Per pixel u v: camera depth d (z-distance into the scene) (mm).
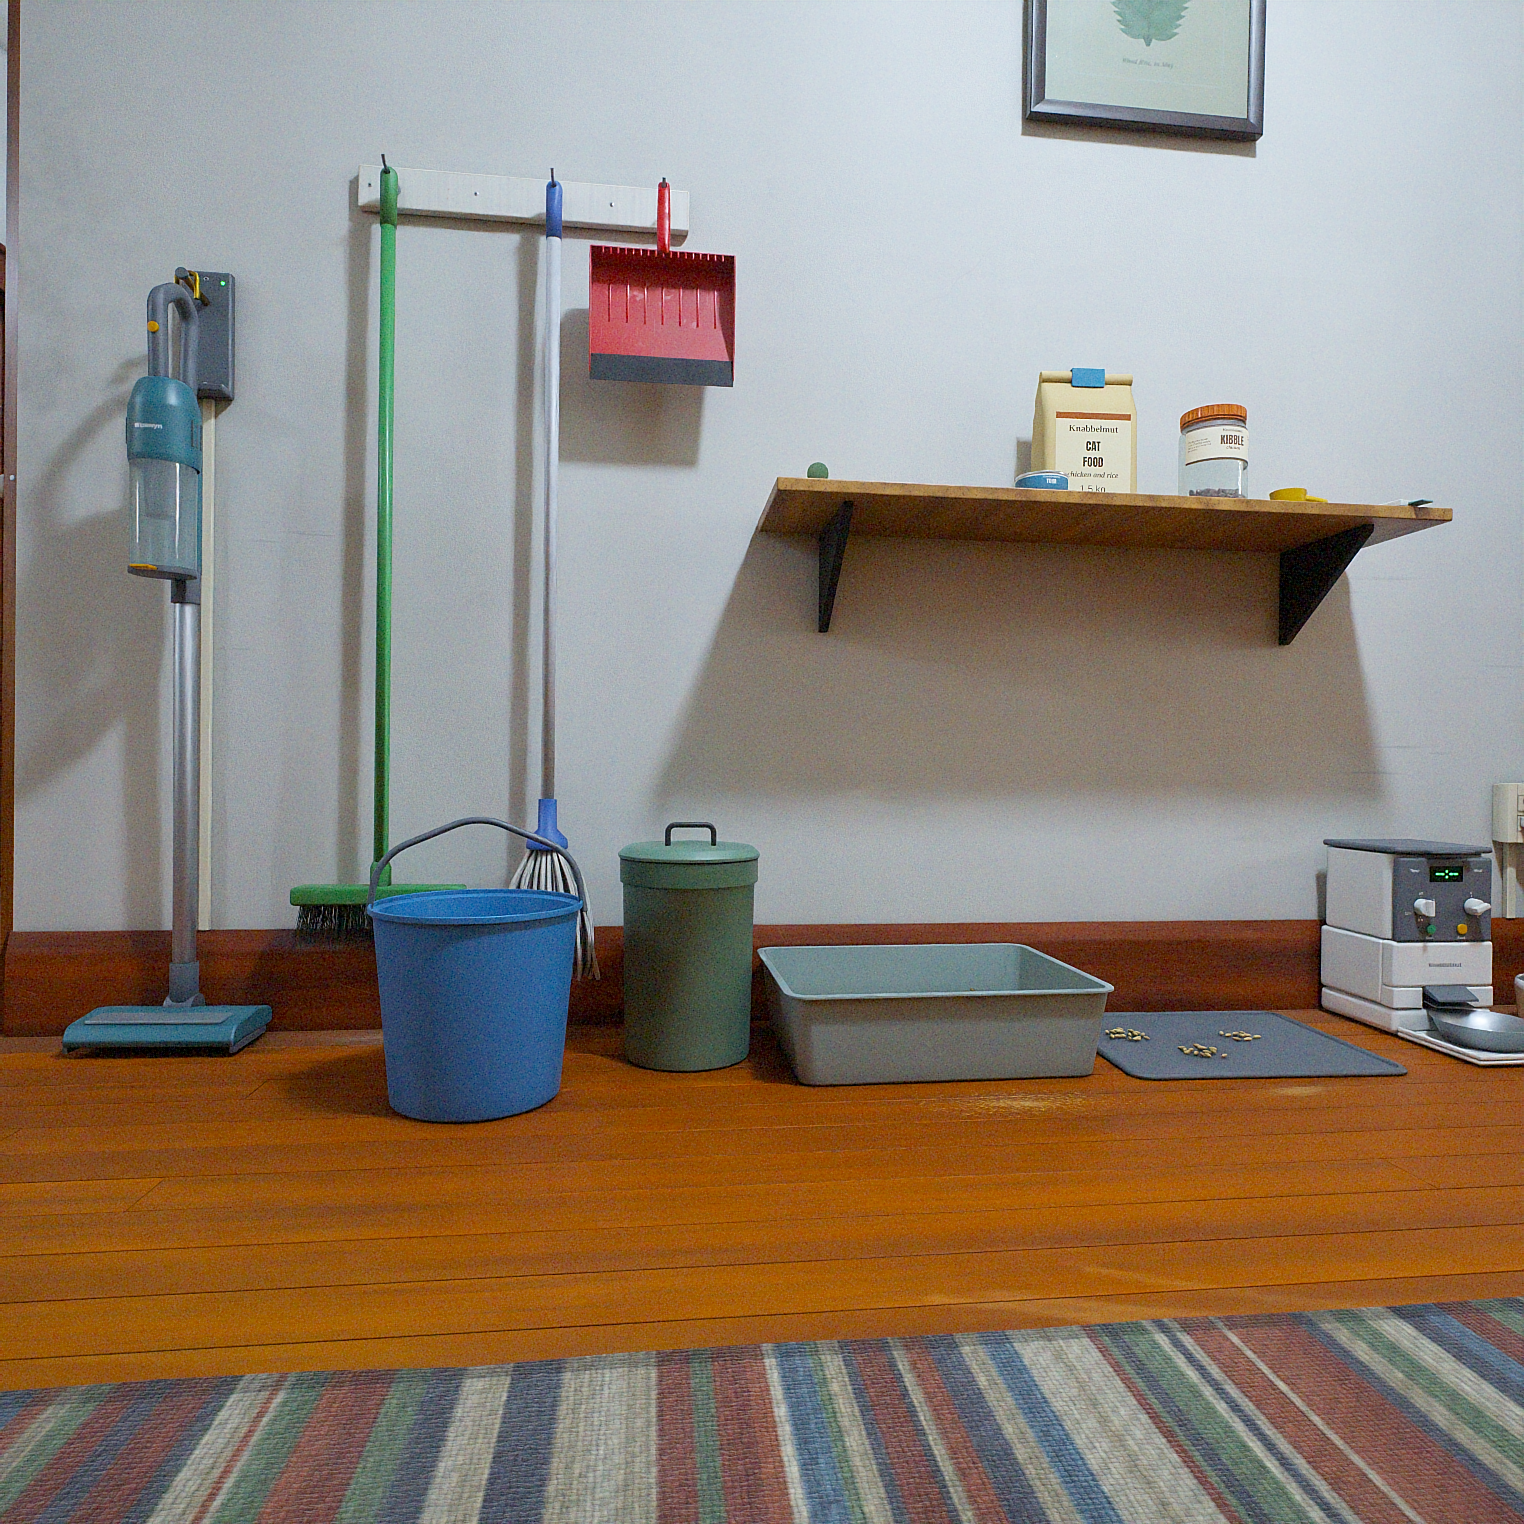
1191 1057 1526
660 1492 601
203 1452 631
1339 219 1882
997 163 1797
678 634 1730
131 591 1619
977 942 1782
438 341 1677
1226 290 1854
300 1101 1298
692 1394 694
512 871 1697
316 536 1654
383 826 1597
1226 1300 835
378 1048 1542
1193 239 1845
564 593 1705
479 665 1688
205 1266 872
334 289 1655
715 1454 634
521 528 1696
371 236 1662
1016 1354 746
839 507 1571
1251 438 1862
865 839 1773
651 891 1439
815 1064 1372
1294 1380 718
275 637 1647
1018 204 1803
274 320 1644
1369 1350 757
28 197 1596
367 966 1649
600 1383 706
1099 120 1795
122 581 1617
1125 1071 1453
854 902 1771
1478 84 1916
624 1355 739
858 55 1764
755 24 1741
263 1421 662
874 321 1770
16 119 1875
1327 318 1880
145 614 1621
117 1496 593
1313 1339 770
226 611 1637
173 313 1624
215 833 1637
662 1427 660
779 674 1752
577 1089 1359
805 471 1756
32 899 1602
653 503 1723
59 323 1603
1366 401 1890
